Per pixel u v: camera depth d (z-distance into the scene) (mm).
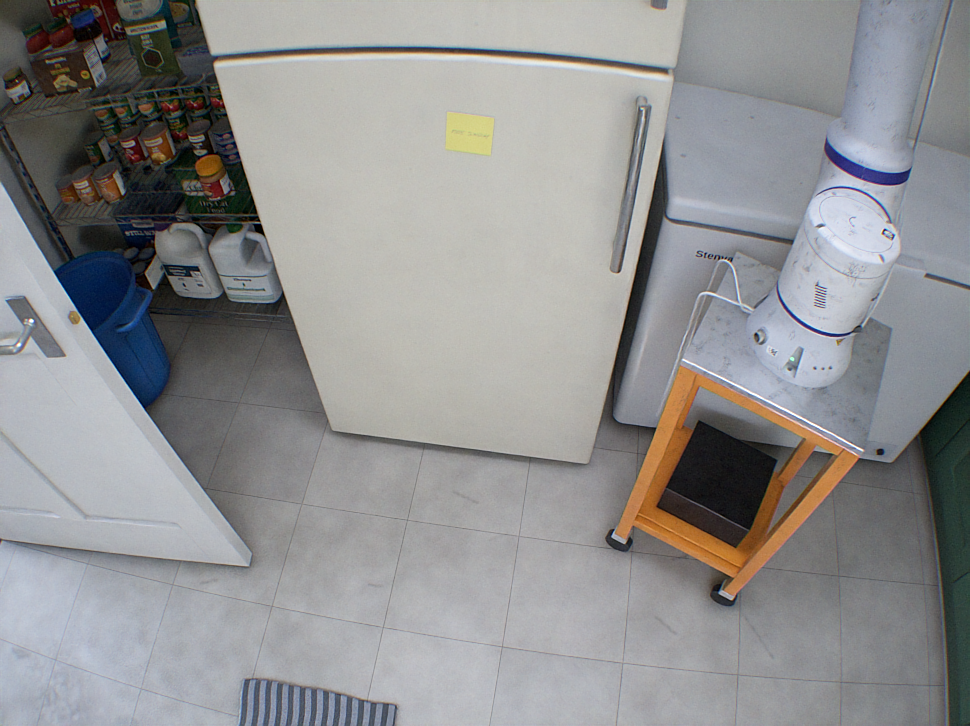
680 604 1697
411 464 1936
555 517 1837
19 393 1101
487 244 1235
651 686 1596
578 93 924
